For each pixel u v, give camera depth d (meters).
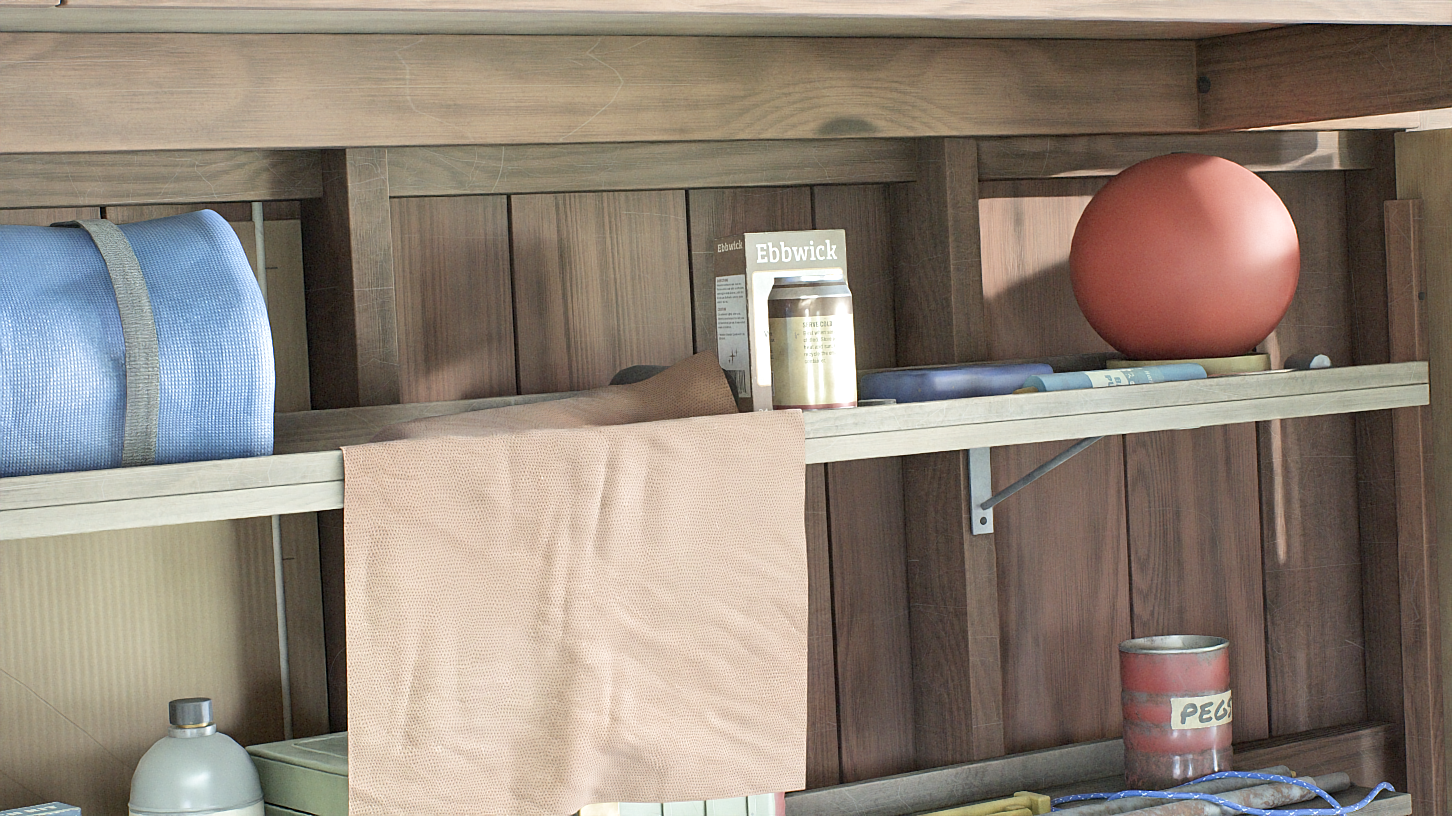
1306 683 2.988
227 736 2.091
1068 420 2.252
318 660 2.343
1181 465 2.888
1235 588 2.931
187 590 2.278
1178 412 2.318
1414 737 2.926
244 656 2.306
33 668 2.207
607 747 2.010
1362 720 3.035
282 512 1.875
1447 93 2.458
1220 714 2.571
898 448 2.158
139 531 2.255
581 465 1.996
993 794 2.613
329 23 2.137
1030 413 2.230
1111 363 2.578
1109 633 2.835
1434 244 2.886
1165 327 2.512
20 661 2.201
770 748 2.098
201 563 2.285
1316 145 2.926
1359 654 3.032
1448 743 2.914
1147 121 2.683
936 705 2.666
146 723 2.259
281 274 2.322
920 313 2.647
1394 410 2.920
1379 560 3.006
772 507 2.094
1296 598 2.979
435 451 1.936
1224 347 2.532
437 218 2.410
